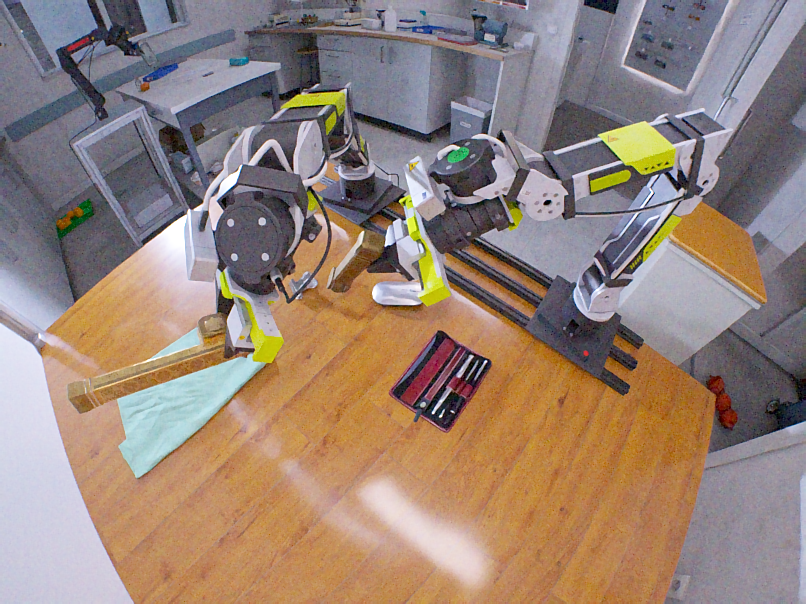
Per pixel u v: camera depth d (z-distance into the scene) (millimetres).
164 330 624
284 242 240
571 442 509
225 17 2549
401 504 454
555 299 650
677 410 529
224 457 479
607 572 361
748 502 548
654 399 548
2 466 268
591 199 2216
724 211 1578
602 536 400
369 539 418
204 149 1758
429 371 592
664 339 1069
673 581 601
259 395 555
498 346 630
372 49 2135
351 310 673
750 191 1287
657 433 504
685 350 1019
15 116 1497
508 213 375
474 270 745
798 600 292
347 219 838
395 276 729
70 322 617
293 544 404
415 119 2410
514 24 1860
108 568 314
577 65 3183
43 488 315
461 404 556
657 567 351
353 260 444
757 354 1393
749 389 1255
